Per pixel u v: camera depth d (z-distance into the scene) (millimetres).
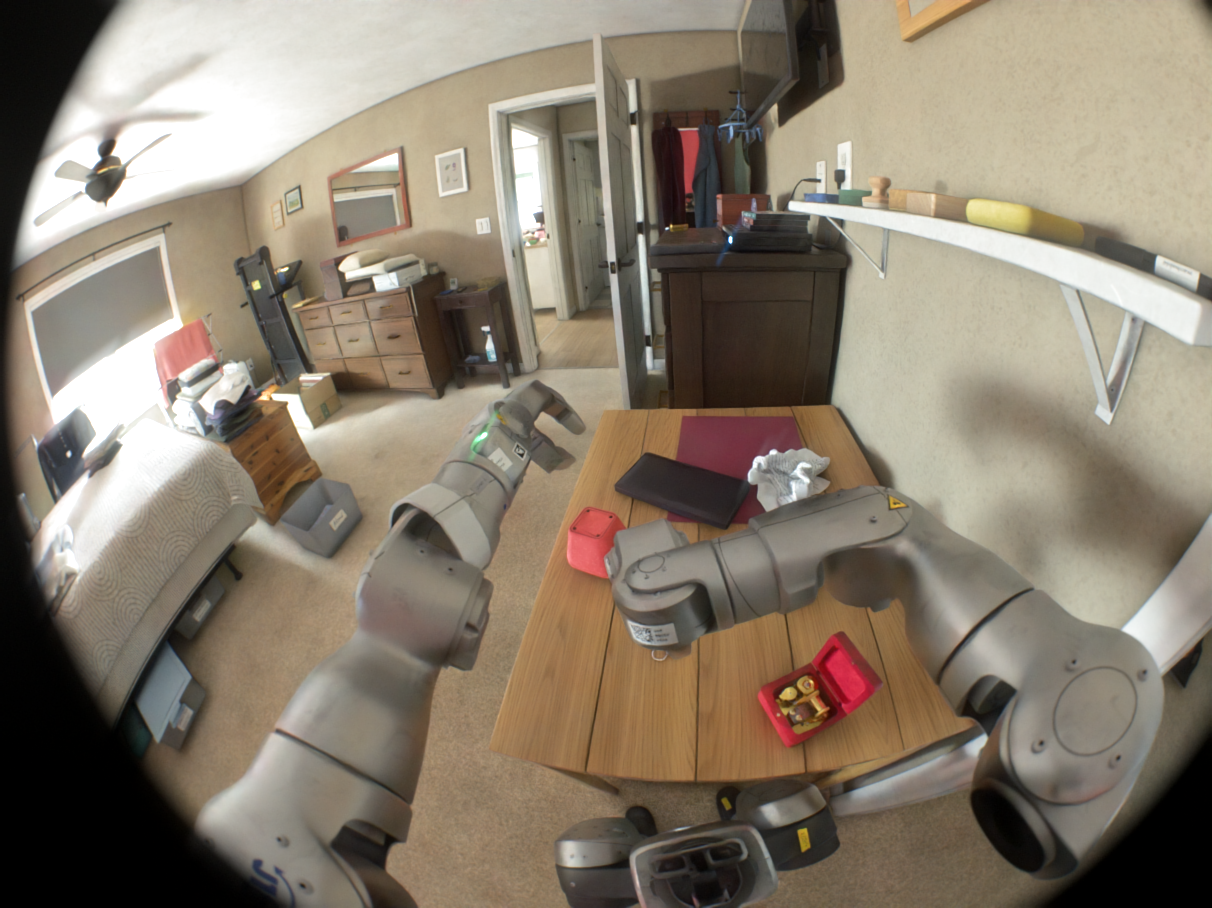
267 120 1424
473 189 2448
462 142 2293
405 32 1263
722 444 828
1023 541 287
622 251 1863
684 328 948
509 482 262
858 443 817
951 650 108
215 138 1145
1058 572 221
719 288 900
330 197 2430
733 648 417
